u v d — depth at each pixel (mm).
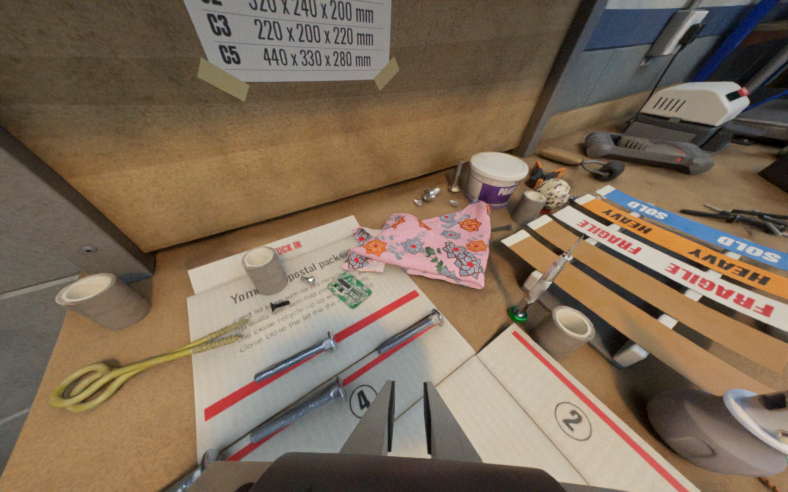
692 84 707
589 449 205
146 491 184
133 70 224
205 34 232
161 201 291
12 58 197
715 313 273
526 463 198
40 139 223
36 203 227
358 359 248
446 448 103
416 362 248
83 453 198
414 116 406
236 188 324
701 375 225
